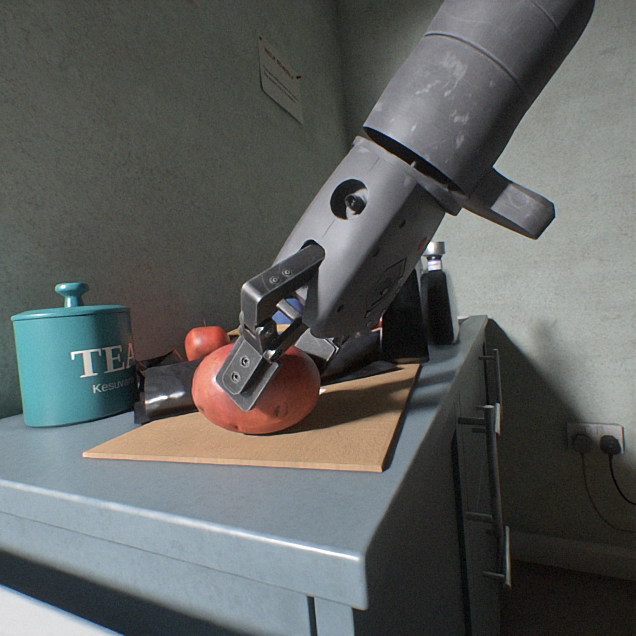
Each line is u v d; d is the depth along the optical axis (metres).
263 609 0.173
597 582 1.201
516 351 1.302
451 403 0.371
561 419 1.261
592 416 1.225
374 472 0.206
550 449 1.280
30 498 0.226
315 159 1.204
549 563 1.290
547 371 1.268
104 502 0.200
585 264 1.206
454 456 0.482
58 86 0.498
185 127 0.701
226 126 0.810
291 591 0.166
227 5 0.840
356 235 0.190
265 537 0.158
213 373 0.251
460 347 0.616
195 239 0.705
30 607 0.156
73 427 0.345
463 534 0.484
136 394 0.399
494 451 0.484
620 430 1.172
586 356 1.221
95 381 0.360
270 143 0.966
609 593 1.156
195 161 0.718
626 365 1.180
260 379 0.226
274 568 0.156
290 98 1.073
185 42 0.715
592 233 1.194
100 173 0.543
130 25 0.606
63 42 0.507
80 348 0.353
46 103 0.483
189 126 0.710
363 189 0.200
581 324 1.221
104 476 0.232
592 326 1.209
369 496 0.182
